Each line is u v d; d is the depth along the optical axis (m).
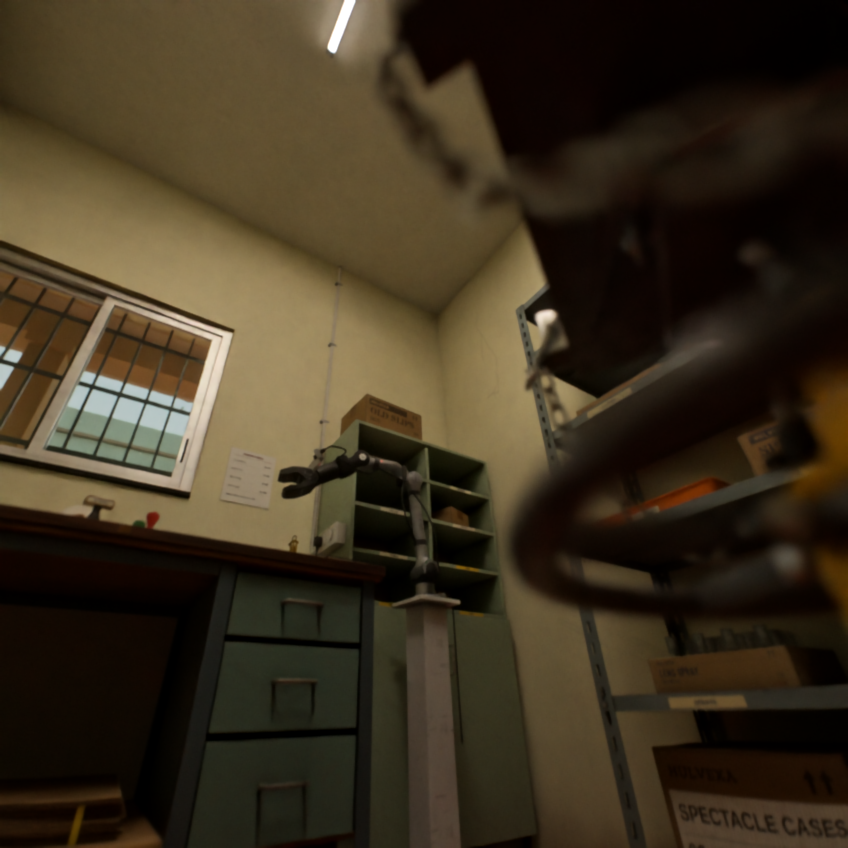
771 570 0.229
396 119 0.179
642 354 0.441
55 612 1.398
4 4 1.844
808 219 0.234
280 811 0.935
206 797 0.881
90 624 1.432
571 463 0.118
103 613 1.463
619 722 1.442
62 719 1.297
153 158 2.409
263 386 2.235
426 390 2.928
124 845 0.803
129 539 0.994
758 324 0.080
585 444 0.113
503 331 2.614
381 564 1.832
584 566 1.715
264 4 1.897
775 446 0.947
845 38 0.221
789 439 0.284
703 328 0.302
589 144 0.276
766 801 0.806
